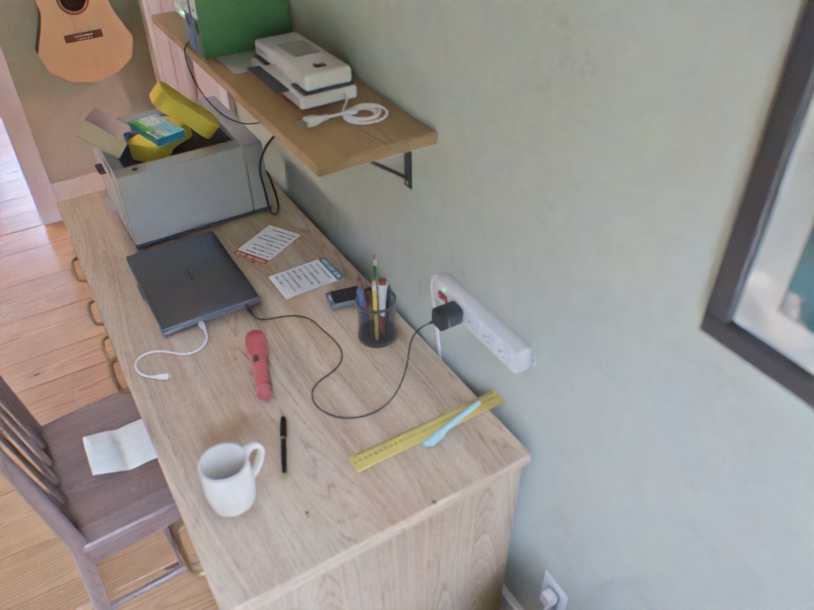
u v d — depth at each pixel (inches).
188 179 65.58
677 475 37.01
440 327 48.78
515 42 36.51
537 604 58.32
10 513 78.15
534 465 50.52
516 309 45.46
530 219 40.76
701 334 32.15
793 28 23.58
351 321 58.16
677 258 31.86
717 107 27.30
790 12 23.47
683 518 37.77
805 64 22.73
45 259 118.11
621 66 30.84
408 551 47.05
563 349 42.34
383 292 53.80
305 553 41.33
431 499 44.24
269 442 48.07
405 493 44.62
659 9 28.06
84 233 69.49
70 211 72.93
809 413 28.37
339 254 65.91
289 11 60.17
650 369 36.06
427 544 47.93
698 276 31.13
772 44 24.43
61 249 120.45
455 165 45.95
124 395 67.82
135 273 62.55
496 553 54.86
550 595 53.81
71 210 73.09
